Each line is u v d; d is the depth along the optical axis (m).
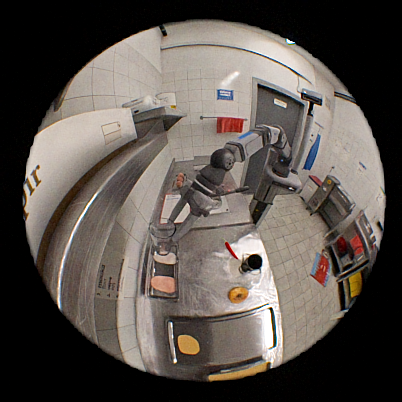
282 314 0.544
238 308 0.303
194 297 0.359
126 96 0.273
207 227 0.657
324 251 0.948
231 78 0.653
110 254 0.258
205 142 1.273
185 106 0.914
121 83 0.187
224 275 0.434
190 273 0.448
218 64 0.511
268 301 0.298
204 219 0.689
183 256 0.514
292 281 0.843
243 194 2.136
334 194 0.953
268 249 1.269
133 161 0.094
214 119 1.057
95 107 0.136
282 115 0.992
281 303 0.670
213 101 0.889
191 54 0.382
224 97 0.848
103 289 0.158
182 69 0.547
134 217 0.475
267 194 0.873
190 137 1.208
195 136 1.204
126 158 0.088
